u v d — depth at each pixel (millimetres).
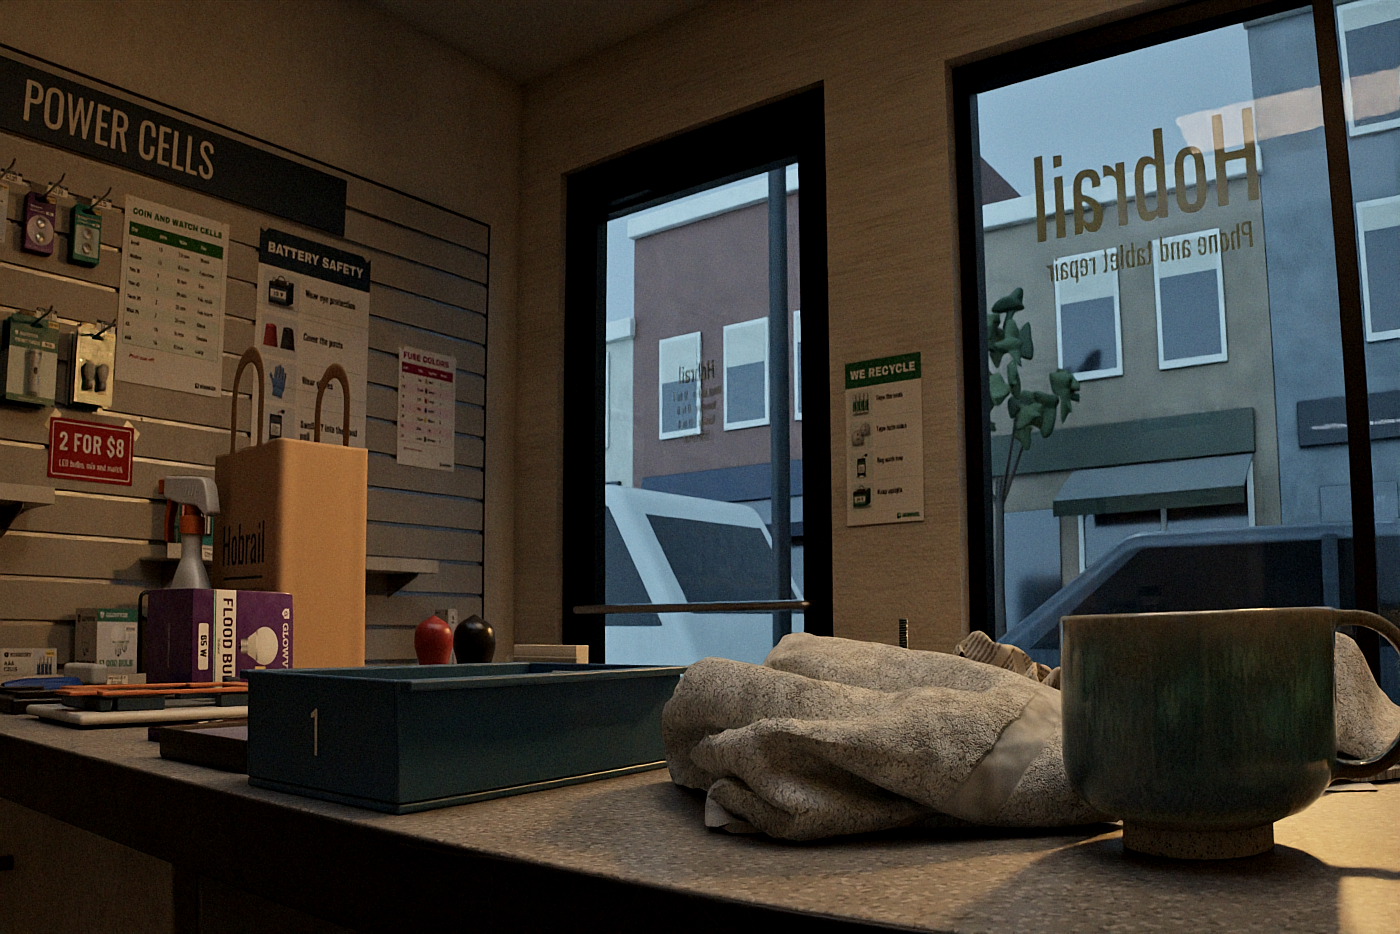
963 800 410
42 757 676
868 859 383
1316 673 340
